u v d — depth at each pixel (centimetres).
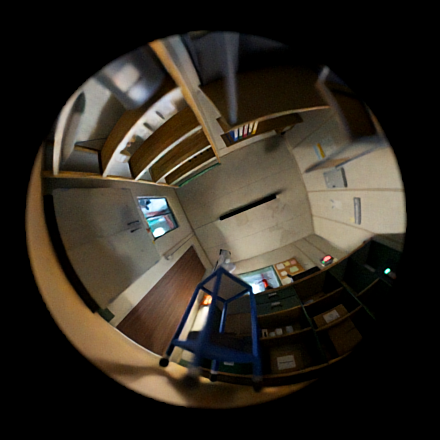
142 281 86.6
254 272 184.6
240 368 29.4
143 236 84.4
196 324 110.0
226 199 216.6
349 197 69.3
